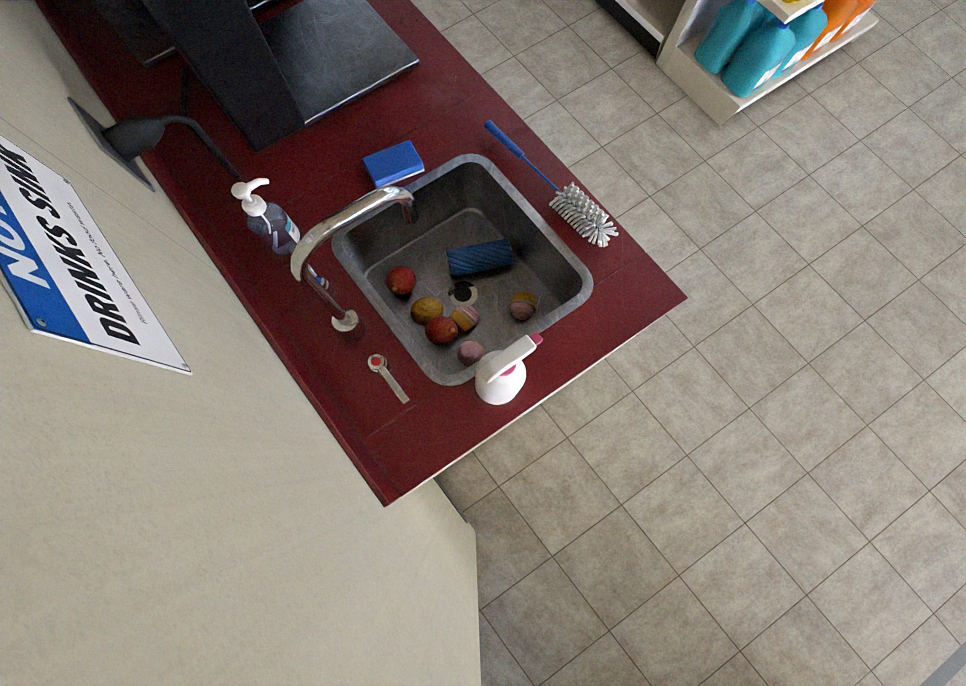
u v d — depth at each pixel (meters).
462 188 1.101
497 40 2.190
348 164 1.006
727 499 1.725
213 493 0.328
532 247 1.066
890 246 1.961
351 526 0.540
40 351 0.267
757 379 1.828
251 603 0.283
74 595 0.187
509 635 1.618
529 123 2.087
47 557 0.187
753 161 2.050
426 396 0.893
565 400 1.805
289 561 0.359
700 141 2.072
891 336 1.871
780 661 1.603
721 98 1.996
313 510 0.471
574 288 1.011
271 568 0.329
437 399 0.892
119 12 0.926
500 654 1.604
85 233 0.420
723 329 1.874
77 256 0.377
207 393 0.433
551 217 0.980
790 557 1.680
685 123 2.092
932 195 2.018
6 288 0.275
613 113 2.102
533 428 1.780
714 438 1.775
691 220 1.983
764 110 2.111
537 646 1.610
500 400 0.816
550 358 0.912
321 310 0.931
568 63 2.162
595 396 1.810
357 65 1.029
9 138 0.418
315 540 0.427
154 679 0.193
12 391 0.229
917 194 2.018
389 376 0.841
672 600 1.646
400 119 1.033
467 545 1.268
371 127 1.028
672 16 2.055
